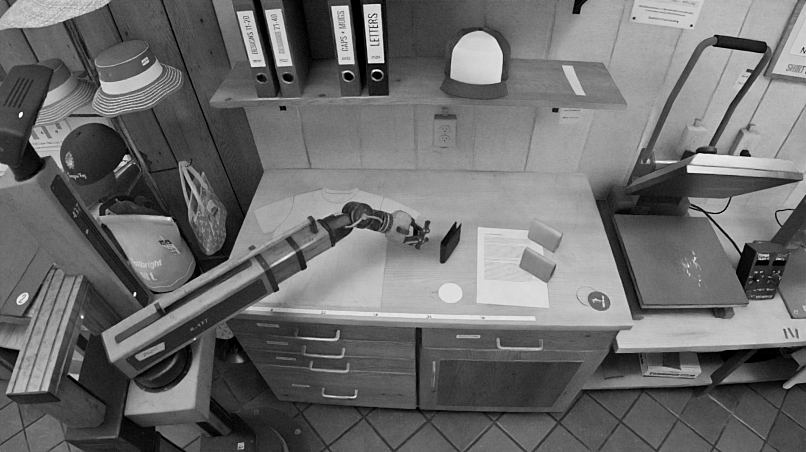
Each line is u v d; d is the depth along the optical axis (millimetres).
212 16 1248
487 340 1299
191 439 1811
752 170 1006
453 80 1165
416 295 1279
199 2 1214
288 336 1370
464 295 1272
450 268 1340
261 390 1970
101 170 1078
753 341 1250
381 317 1233
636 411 1817
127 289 1013
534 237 1378
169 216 1309
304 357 1471
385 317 1233
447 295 1273
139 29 1278
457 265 1347
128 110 1001
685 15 1126
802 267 1412
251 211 1542
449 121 1449
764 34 1131
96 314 991
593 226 1432
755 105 1317
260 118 1528
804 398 1751
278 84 1204
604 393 1887
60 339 810
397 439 1804
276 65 1106
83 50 1031
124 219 1321
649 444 1714
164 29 1280
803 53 1132
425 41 1283
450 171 1645
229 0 1210
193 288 942
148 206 1267
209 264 2221
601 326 1187
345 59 1085
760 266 1282
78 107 1081
